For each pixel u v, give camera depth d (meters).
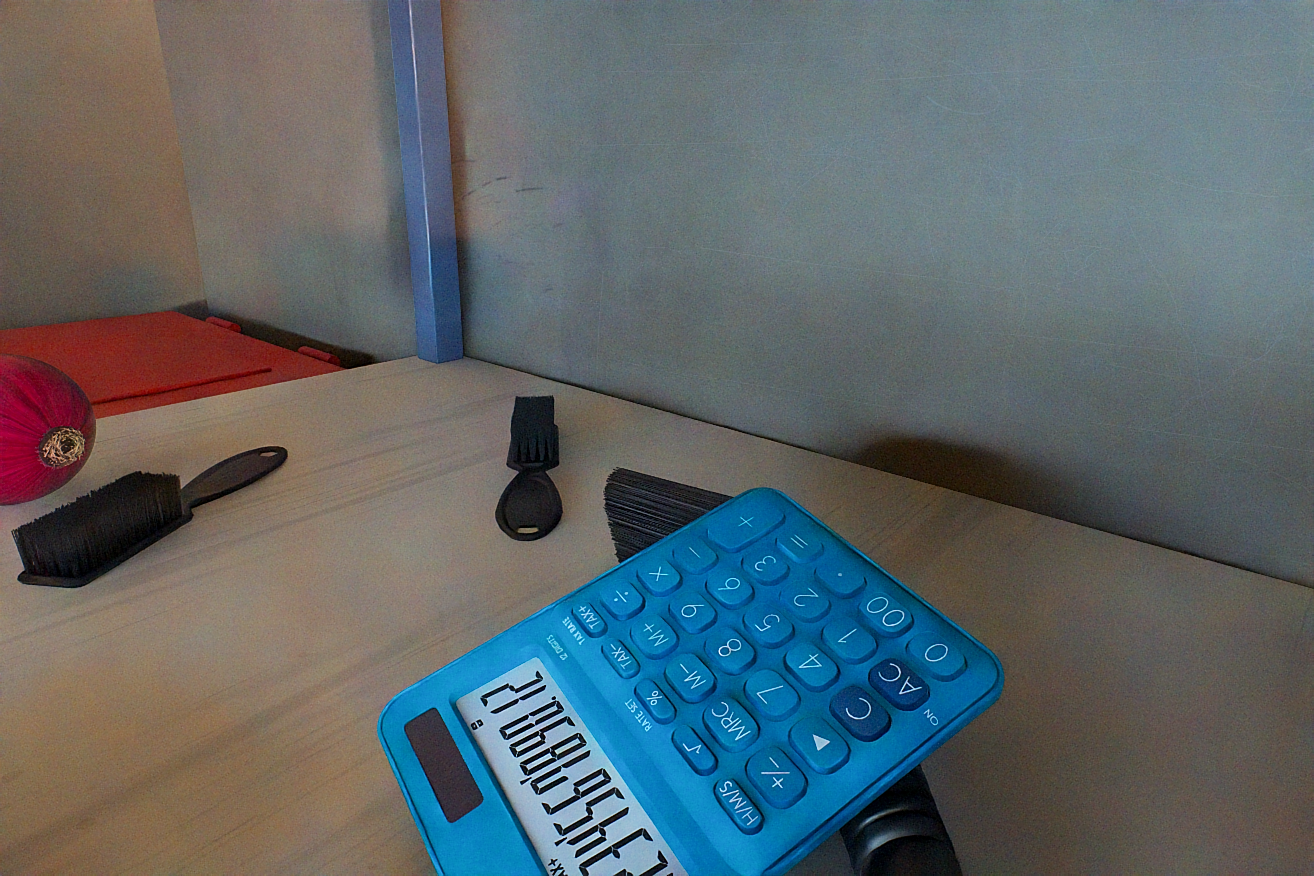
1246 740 0.291
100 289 1.047
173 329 0.957
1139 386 0.427
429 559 0.400
